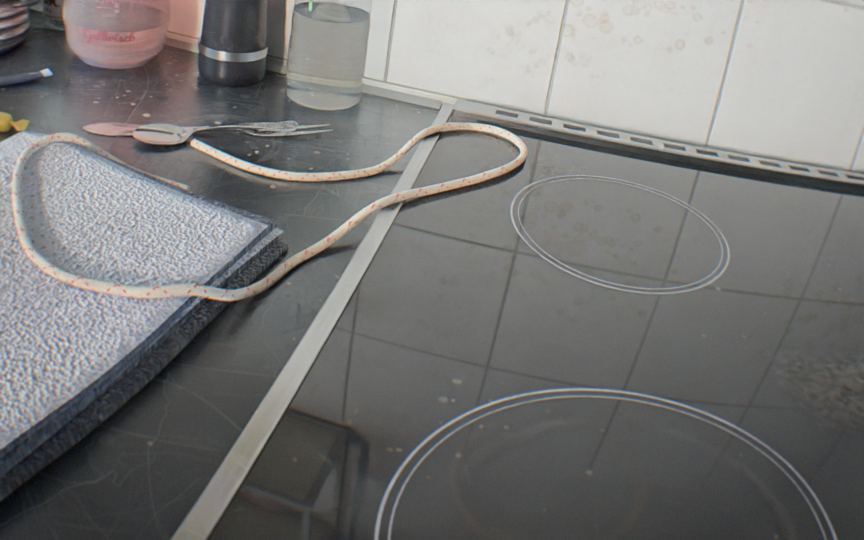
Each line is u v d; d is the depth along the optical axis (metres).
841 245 0.441
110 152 0.475
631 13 0.612
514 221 0.445
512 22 0.637
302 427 0.251
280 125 0.560
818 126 0.589
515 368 0.305
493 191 0.482
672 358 0.319
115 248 0.335
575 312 0.354
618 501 0.224
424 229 0.421
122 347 0.264
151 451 0.234
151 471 0.223
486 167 0.518
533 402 0.283
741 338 0.336
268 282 0.359
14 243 0.317
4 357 0.234
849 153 0.586
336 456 0.238
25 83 0.556
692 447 0.254
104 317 0.279
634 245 0.430
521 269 0.391
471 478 0.235
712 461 0.244
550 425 0.269
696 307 0.365
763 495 0.220
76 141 0.431
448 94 0.664
